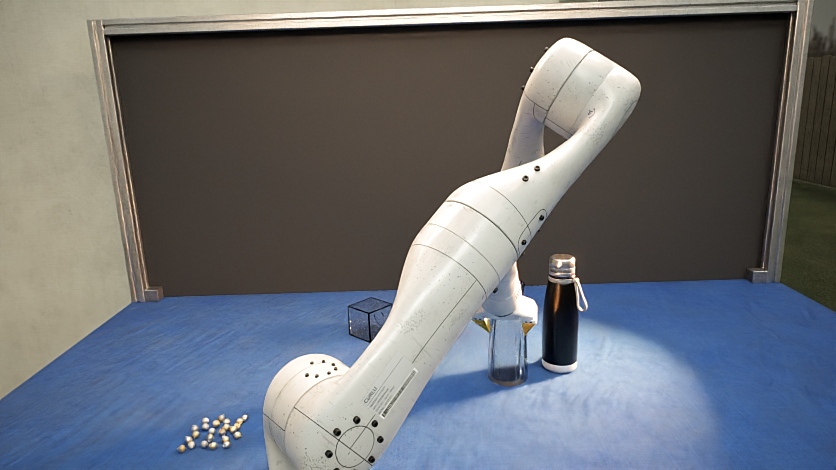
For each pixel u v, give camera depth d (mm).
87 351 1382
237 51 1572
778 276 1682
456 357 1287
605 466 904
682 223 1686
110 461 959
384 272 1721
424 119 1615
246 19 1515
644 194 1665
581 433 992
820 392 1095
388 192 1664
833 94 7179
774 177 1638
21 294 2055
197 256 1710
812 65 7528
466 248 521
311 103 1605
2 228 1997
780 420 1010
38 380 1246
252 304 1655
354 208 1675
